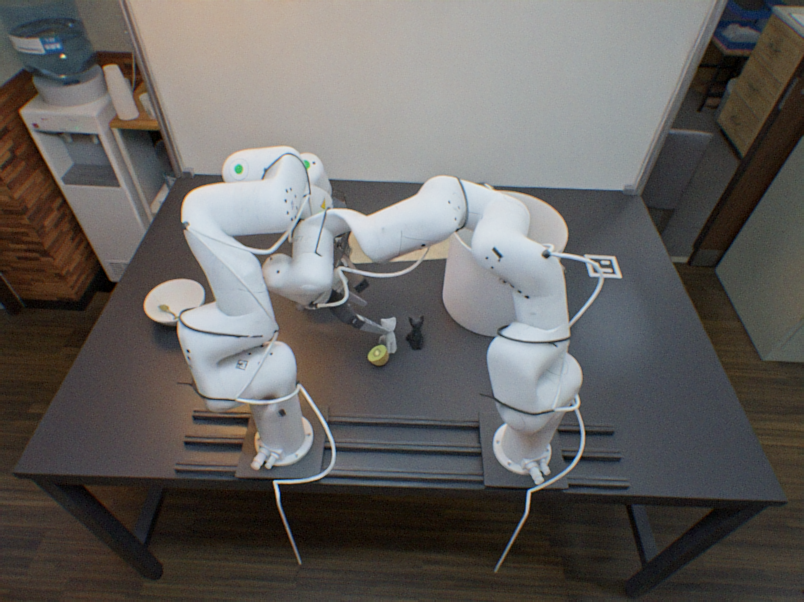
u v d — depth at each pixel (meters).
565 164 1.828
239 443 1.161
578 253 1.657
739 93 3.614
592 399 1.287
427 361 1.352
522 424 0.896
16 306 2.506
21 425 2.124
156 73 1.629
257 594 1.731
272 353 0.932
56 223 2.315
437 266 1.597
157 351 1.350
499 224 0.796
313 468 1.118
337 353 1.361
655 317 1.479
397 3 1.464
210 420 1.219
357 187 1.866
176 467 1.117
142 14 1.504
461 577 1.783
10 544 1.816
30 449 1.158
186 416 1.224
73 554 1.799
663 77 1.597
